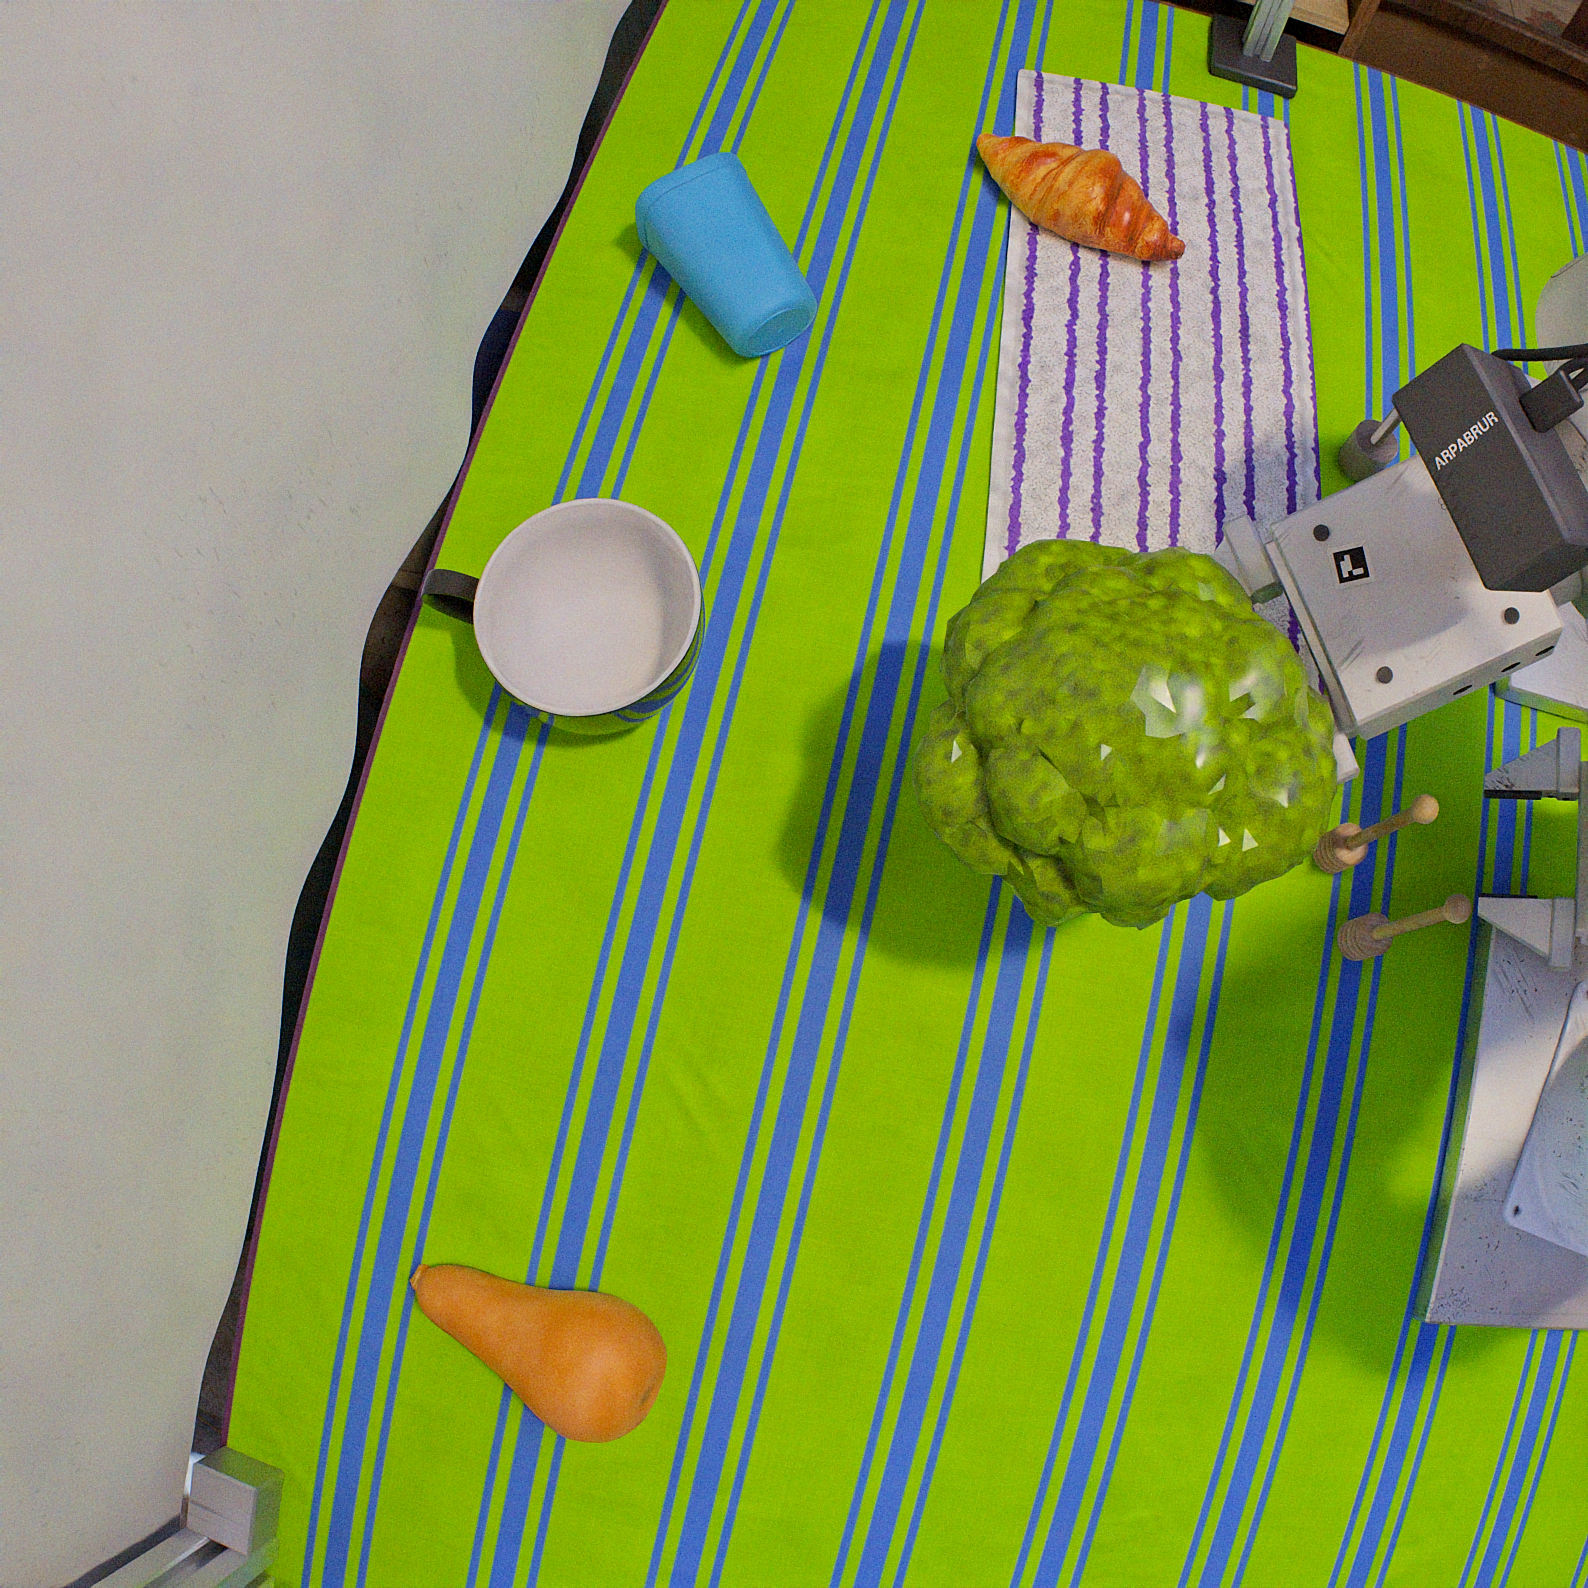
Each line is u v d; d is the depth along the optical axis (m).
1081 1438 0.500
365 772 0.573
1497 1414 0.497
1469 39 1.357
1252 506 0.610
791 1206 0.527
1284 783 0.371
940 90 0.684
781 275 0.587
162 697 0.392
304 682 0.509
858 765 0.577
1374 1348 0.508
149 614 0.370
